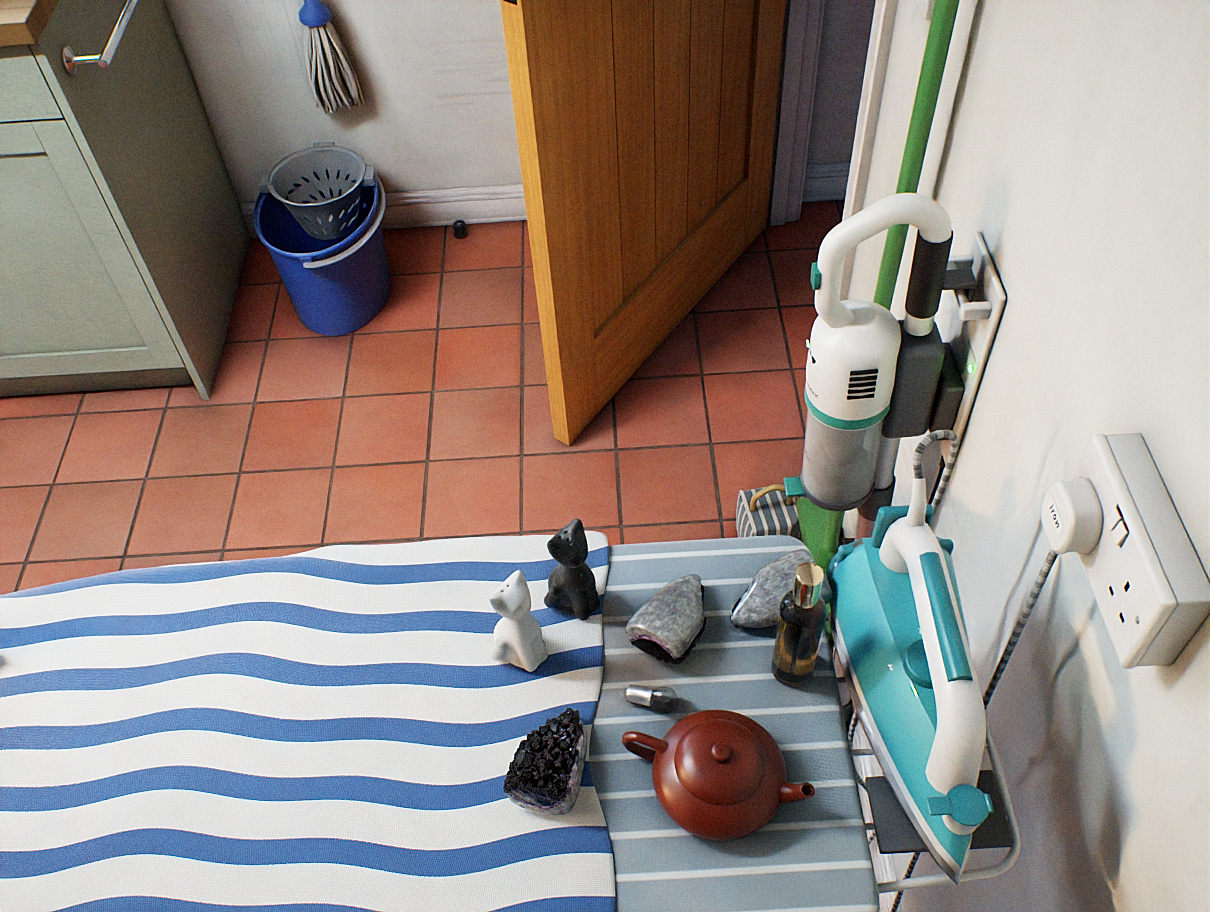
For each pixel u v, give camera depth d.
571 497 2.225
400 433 2.357
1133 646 0.745
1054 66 0.900
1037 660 1.016
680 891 0.860
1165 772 0.785
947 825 0.835
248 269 2.723
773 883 0.861
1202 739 0.731
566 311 2.037
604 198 1.999
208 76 2.467
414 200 2.735
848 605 0.967
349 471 2.298
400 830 0.901
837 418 1.168
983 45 1.059
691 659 0.988
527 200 1.831
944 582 0.863
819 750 0.928
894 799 0.908
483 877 0.874
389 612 1.034
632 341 2.338
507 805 0.910
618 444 2.307
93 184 1.997
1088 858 0.928
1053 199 0.918
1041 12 0.919
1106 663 0.870
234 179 2.682
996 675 0.986
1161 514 0.744
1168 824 0.785
